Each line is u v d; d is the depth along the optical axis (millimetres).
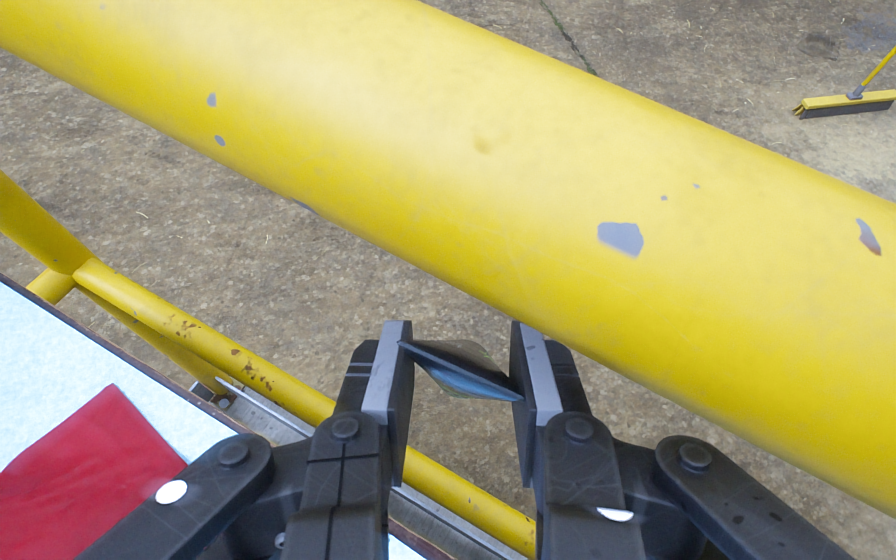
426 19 85
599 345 84
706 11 3070
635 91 2677
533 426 97
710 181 72
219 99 89
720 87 2747
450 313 1979
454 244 84
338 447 86
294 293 1966
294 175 92
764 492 76
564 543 64
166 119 99
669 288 73
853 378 69
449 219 81
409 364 123
